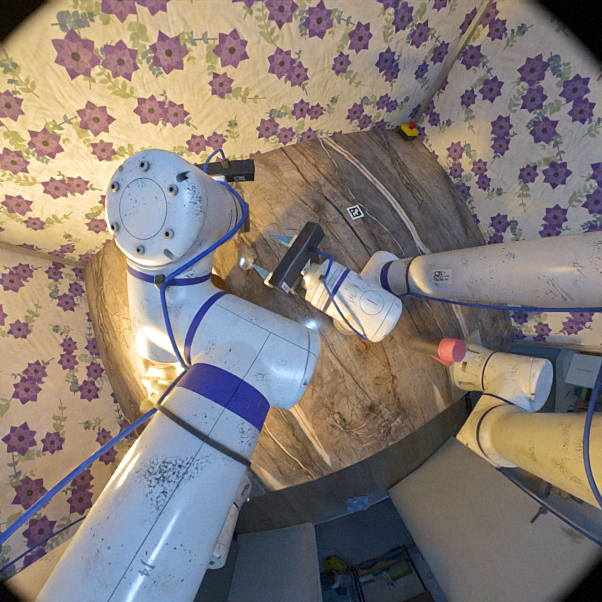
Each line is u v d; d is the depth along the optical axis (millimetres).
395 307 262
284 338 157
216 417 96
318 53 225
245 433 103
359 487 1210
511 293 126
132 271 126
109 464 343
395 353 521
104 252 535
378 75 300
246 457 99
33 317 282
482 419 272
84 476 246
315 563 761
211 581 545
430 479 1010
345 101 399
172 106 253
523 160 241
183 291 153
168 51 131
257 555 909
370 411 514
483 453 237
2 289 188
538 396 215
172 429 81
